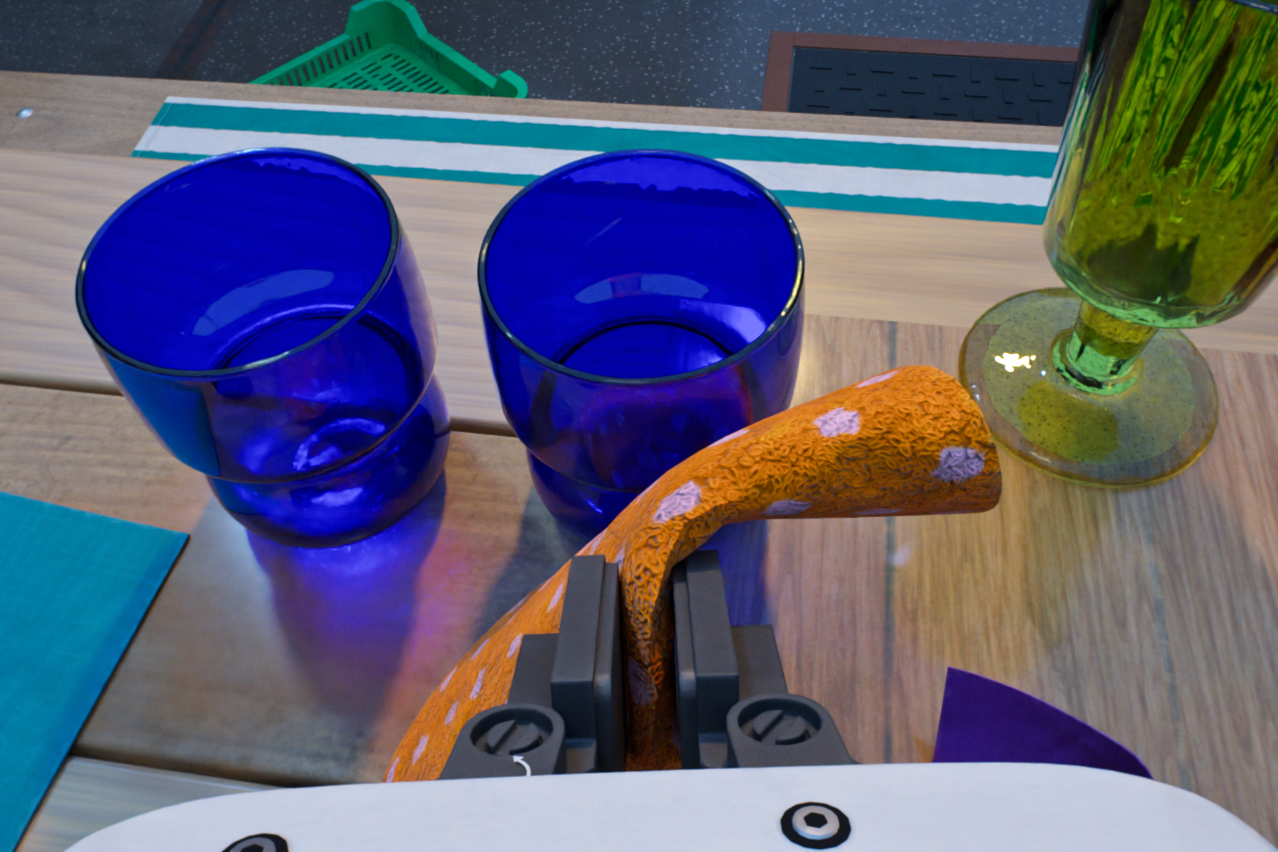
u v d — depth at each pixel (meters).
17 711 0.299
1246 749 0.281
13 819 0.281
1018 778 0.081
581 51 1.761
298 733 0.294
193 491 0.343
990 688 0.265
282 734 0.294
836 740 0.112
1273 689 0.290
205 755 0.291
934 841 0.075
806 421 0.156
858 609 0.309
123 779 0.288
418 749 0.256
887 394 0.157
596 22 1.808
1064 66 1.686
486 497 0.338
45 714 0.298
